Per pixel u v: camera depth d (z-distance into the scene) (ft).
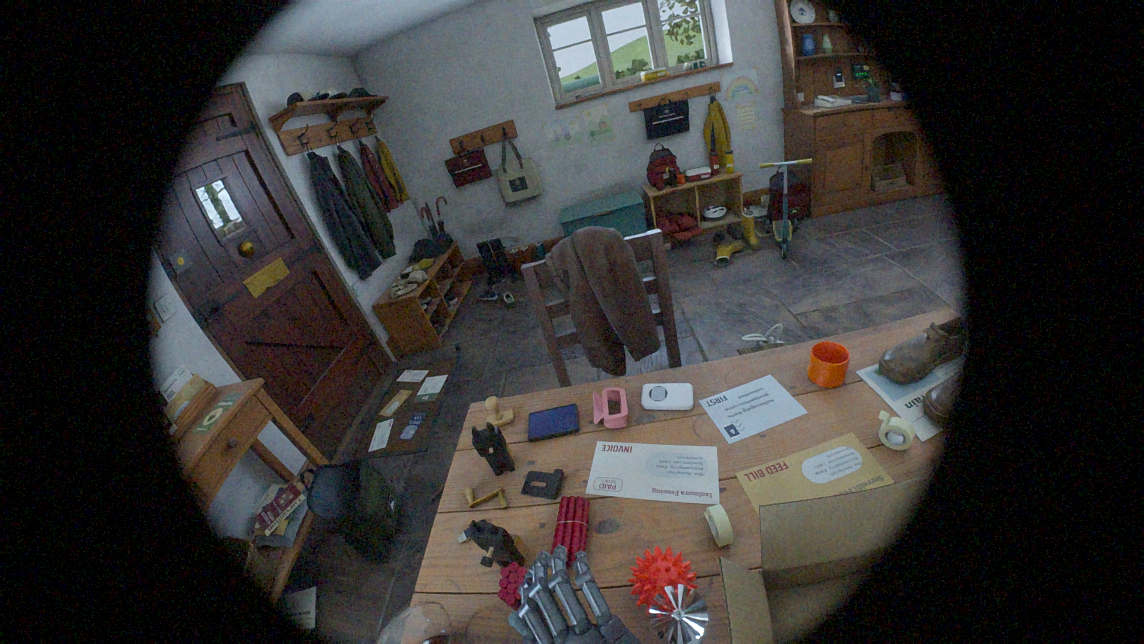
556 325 8.173
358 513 4.082
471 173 10.306
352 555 4.546
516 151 9.856
